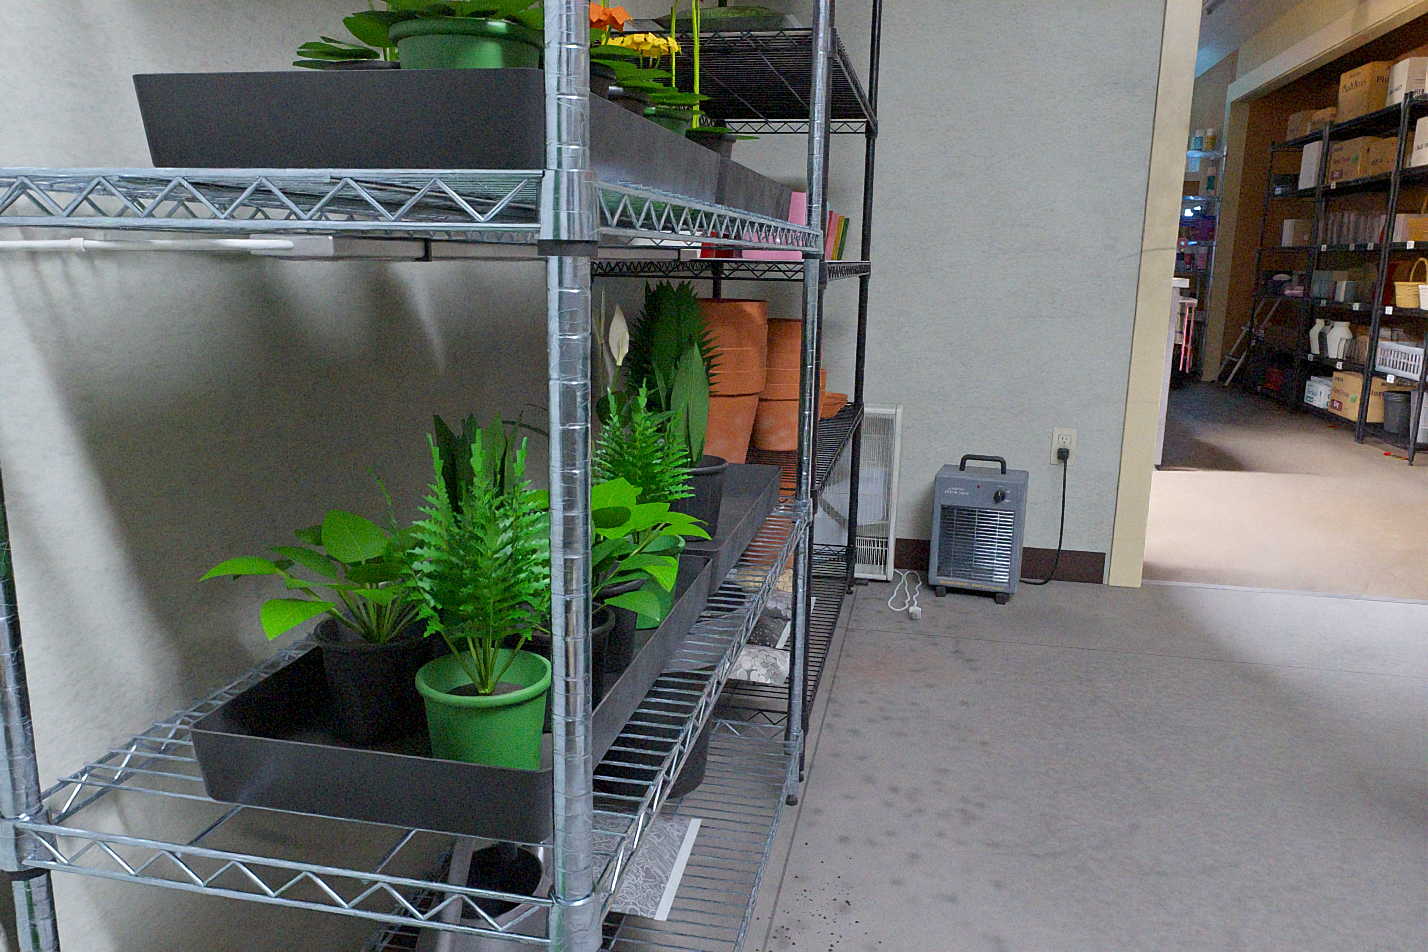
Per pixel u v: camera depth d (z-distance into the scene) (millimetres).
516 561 765
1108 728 2238
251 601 1046
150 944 933
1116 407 3140
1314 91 8502
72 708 831
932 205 3130
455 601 764
